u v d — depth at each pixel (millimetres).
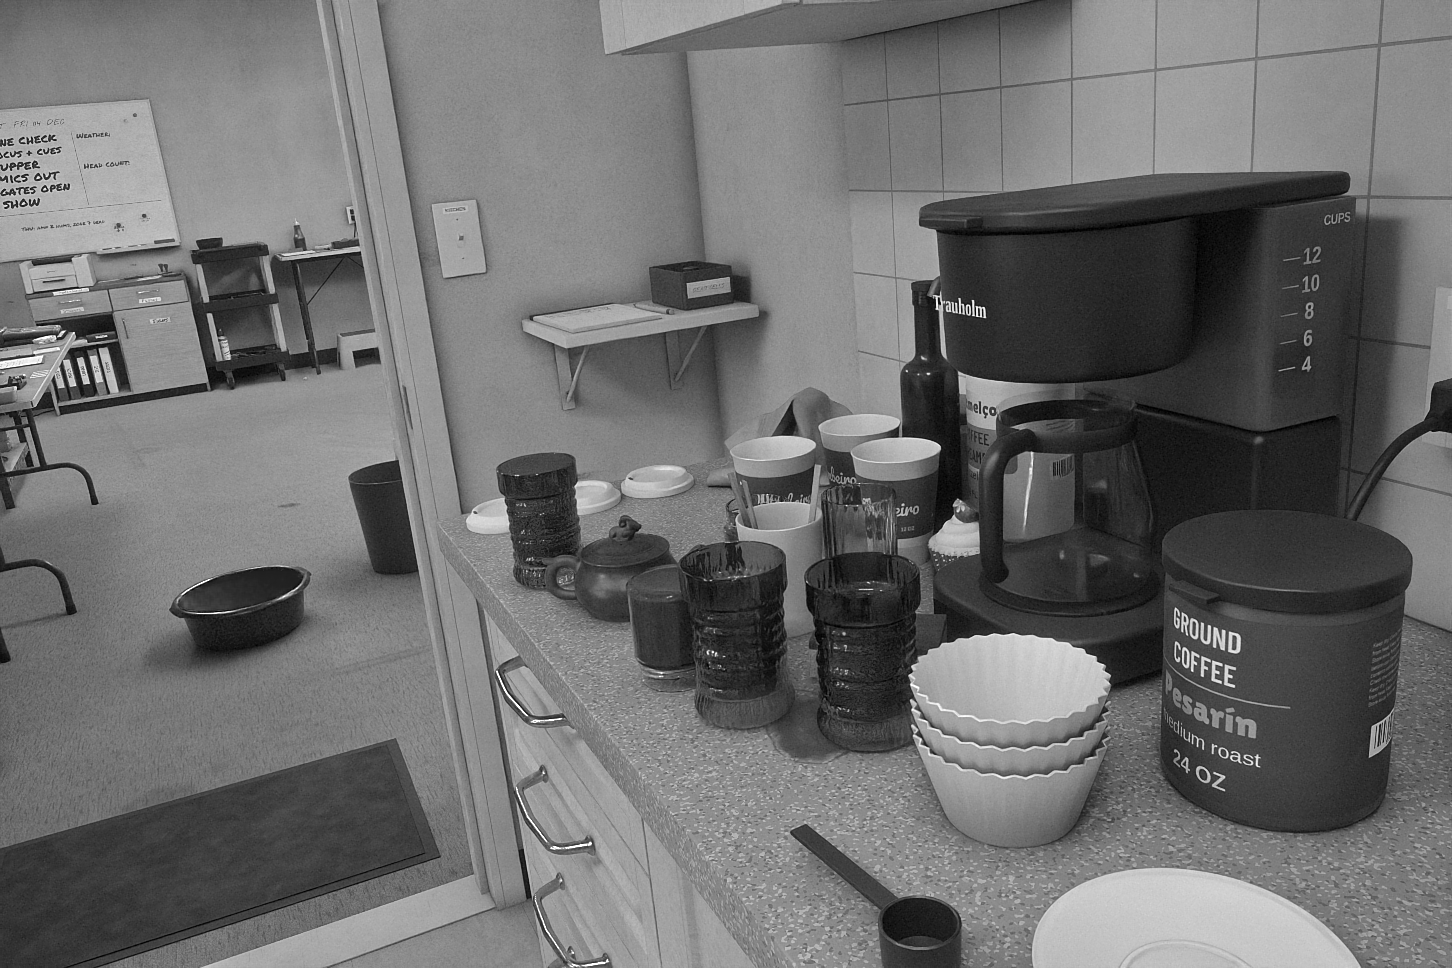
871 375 1557
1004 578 837
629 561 1016
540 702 1230
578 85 1822
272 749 2752
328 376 7610
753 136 1736
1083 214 735
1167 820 680
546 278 1871
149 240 7449
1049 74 1135
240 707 2985
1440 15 784
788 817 718
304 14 7550
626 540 1042
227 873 2268
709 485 1397
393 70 1698
